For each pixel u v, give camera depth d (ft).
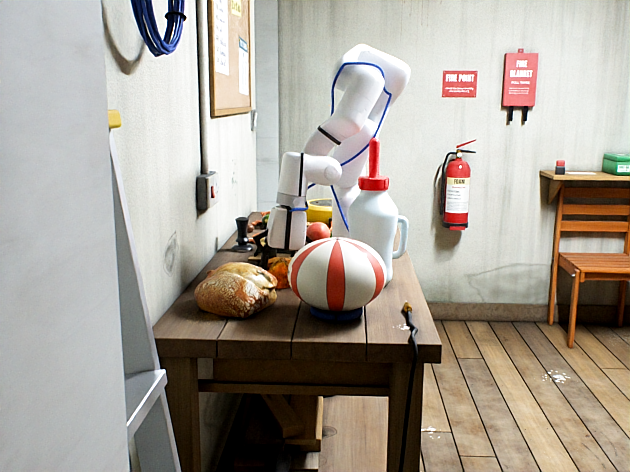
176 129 5.144
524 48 12.104
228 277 4.776
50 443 1.388
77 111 1.499
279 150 12.689
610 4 11.881
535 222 12.775
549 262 12.930
